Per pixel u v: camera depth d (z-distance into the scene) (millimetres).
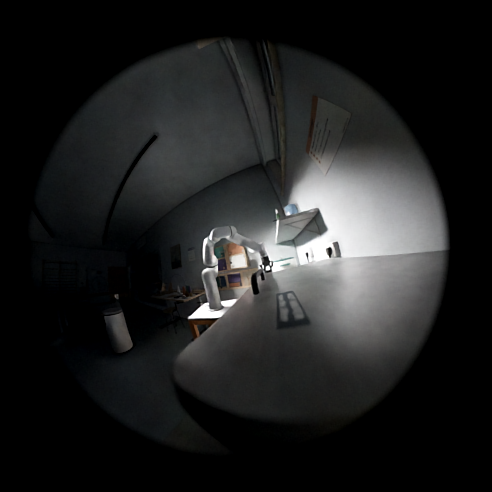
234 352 51
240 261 1534
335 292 88
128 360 496
